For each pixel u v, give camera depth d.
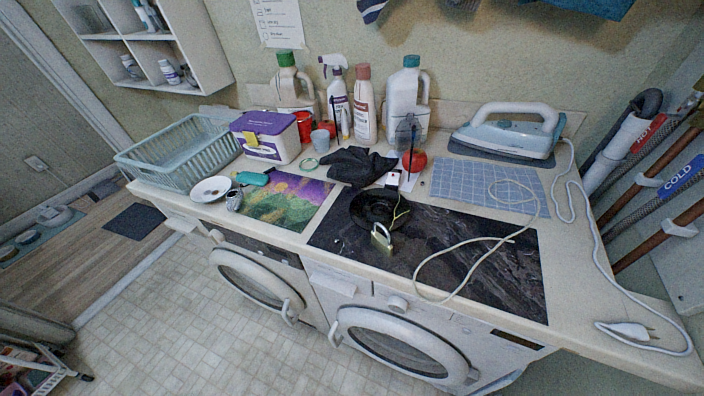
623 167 0.529
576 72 0.645
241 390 1.116
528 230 0.532
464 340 0.604
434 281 0.466
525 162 0.696
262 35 0.924
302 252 0.569
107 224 1.958
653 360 0.356
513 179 0.653
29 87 1.867
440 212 0.589
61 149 2.094
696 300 0.364
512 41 0.654
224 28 0.971
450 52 0.726
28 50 1.031
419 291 0.471
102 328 1.370
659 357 0.358
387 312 0.707
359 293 0.669
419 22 0.706
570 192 0.605
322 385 1.105
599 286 0.438
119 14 0.955
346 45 0.830
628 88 0.627
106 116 1.257
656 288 0.446
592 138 0.731
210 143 0.725
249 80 1.100
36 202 2.032
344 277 0.624
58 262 1.734
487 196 0.617
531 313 0.412
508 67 0.695
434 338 0.640
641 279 0.481
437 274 0.476
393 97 0.703
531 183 0.637
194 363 1.209
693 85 0.455
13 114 1.828
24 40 0.994
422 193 0.644
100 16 1.133
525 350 0.507
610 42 0.585
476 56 0.708
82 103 1.179
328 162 0.744
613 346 0.372
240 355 1.219
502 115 0.769
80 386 1.177
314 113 0.899
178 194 0.722
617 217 0.584
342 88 0.824
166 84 1.131
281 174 0.748
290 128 0.741
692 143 0.429
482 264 0.483
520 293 0.437
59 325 1.323
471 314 0.452
